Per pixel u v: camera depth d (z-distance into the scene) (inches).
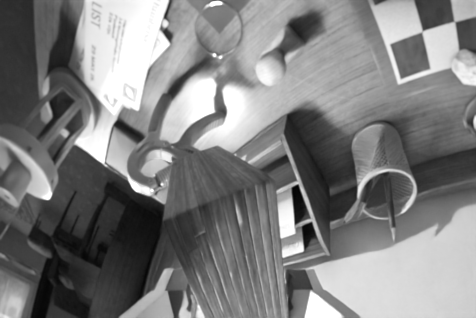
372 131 9.65
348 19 5.02
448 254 9.10
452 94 6.38
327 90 8.18
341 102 8.63
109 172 43.01
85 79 5.10
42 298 73.79
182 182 2.58
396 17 4.39
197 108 9.09
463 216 8.89
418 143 9.58
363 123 9.45
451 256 8.97
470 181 8.33
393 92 7.50
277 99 8.86
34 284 78.89
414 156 10.43
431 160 10.15
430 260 9.71
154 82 7.18
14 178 3.69
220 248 2.24
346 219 8.46
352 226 13.66
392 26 4.79
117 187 48.88
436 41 4.60
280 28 5.69
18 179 3.93
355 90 7.92
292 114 9.58
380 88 7.52
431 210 10.27
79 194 48.04
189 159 3.86
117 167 11.36
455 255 8.83
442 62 5.28
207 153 3.95
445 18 3.58
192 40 5.75
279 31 5.81
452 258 8.91
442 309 8.70
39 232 52.61
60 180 39.83
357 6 4.45
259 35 5.97
